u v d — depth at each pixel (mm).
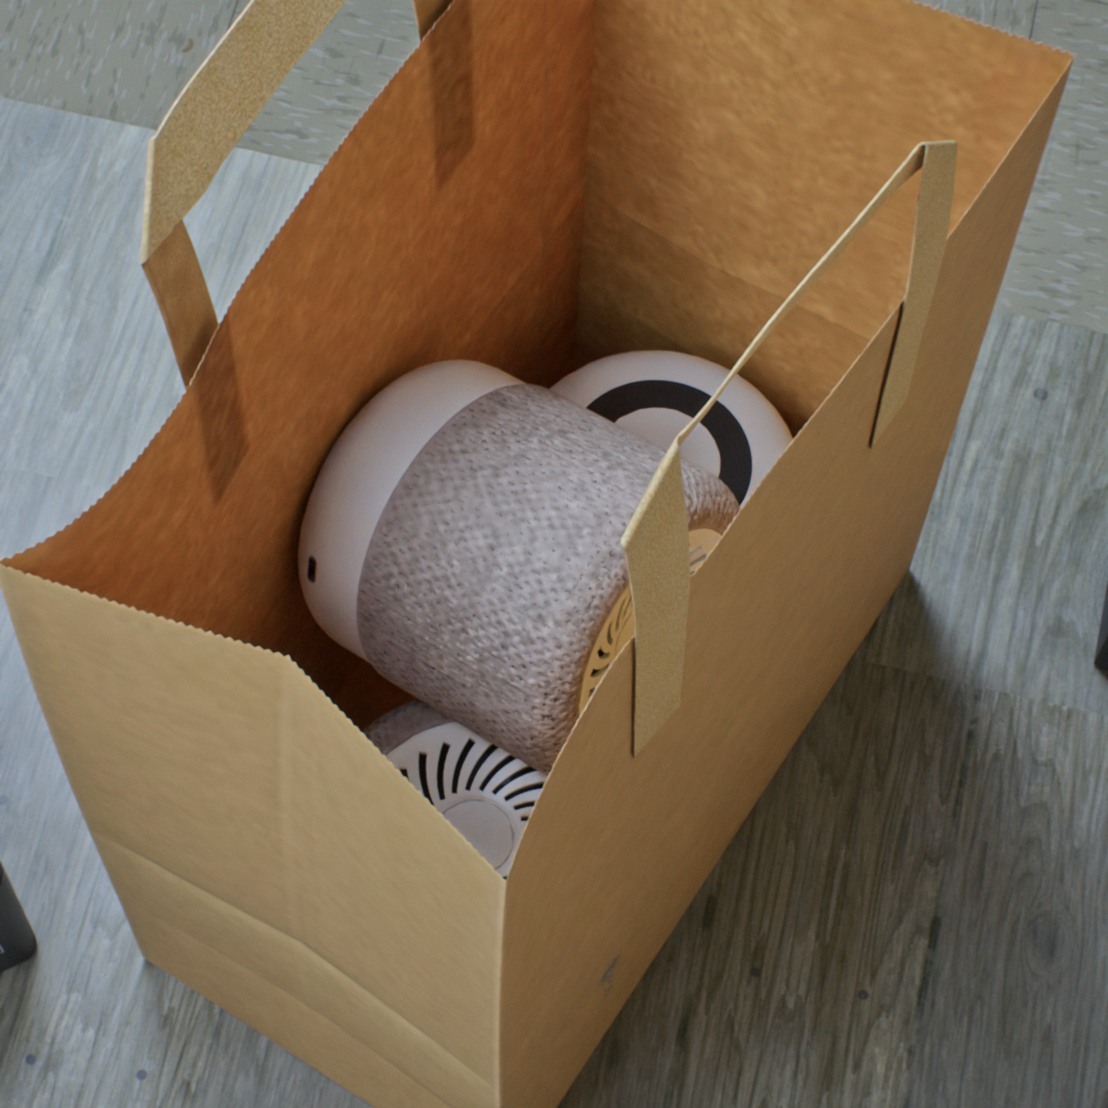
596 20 808
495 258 844
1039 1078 886
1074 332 1010
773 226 832
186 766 689
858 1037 891
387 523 771
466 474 766
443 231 787
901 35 719
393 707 939
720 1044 890
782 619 768
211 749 673
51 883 910
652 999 896
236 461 722
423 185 752
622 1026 892
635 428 869
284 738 652
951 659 952
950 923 909
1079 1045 891
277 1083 882
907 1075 886
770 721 852
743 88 782
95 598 627
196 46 2138
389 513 771
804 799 927
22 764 928
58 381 994
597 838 709
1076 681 949
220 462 707
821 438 674
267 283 681
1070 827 924
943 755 935
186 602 736
